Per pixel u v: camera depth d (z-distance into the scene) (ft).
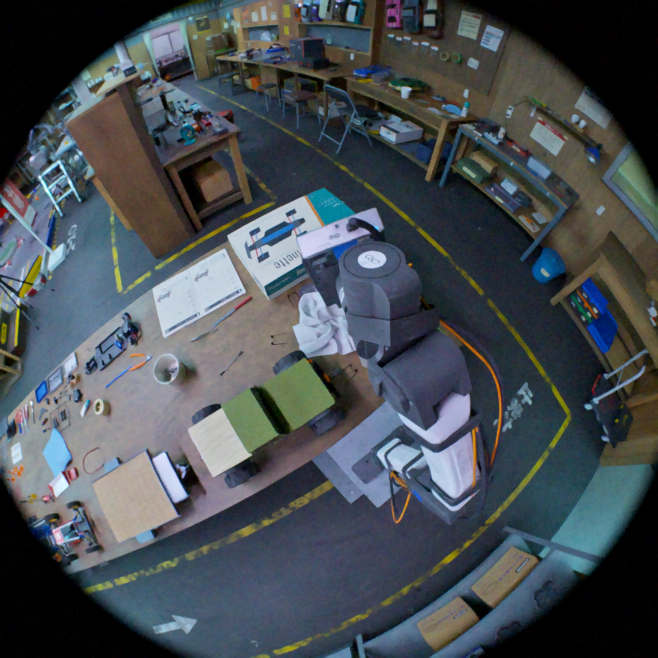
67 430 2.348
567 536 3.438
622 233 3.908
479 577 3.083
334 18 5.732
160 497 2.022
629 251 3.918
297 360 2.470
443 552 3.742
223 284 3.182
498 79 4.329
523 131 4.948
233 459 1.966
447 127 5.717
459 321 5.705
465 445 0.827
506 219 7.235
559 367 5.222
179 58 15.467
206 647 2.585
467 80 5.100
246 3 8.102
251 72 13.354
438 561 3.664
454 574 3.493
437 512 0.998
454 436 0.774
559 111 3.585
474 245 6.648
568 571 1.995
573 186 4.643
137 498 1.984
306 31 7.799
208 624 2.910
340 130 9.174
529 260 6.558
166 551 3.607
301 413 2.185
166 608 2.947
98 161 3.310
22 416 2.302
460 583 3.103
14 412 2.313
